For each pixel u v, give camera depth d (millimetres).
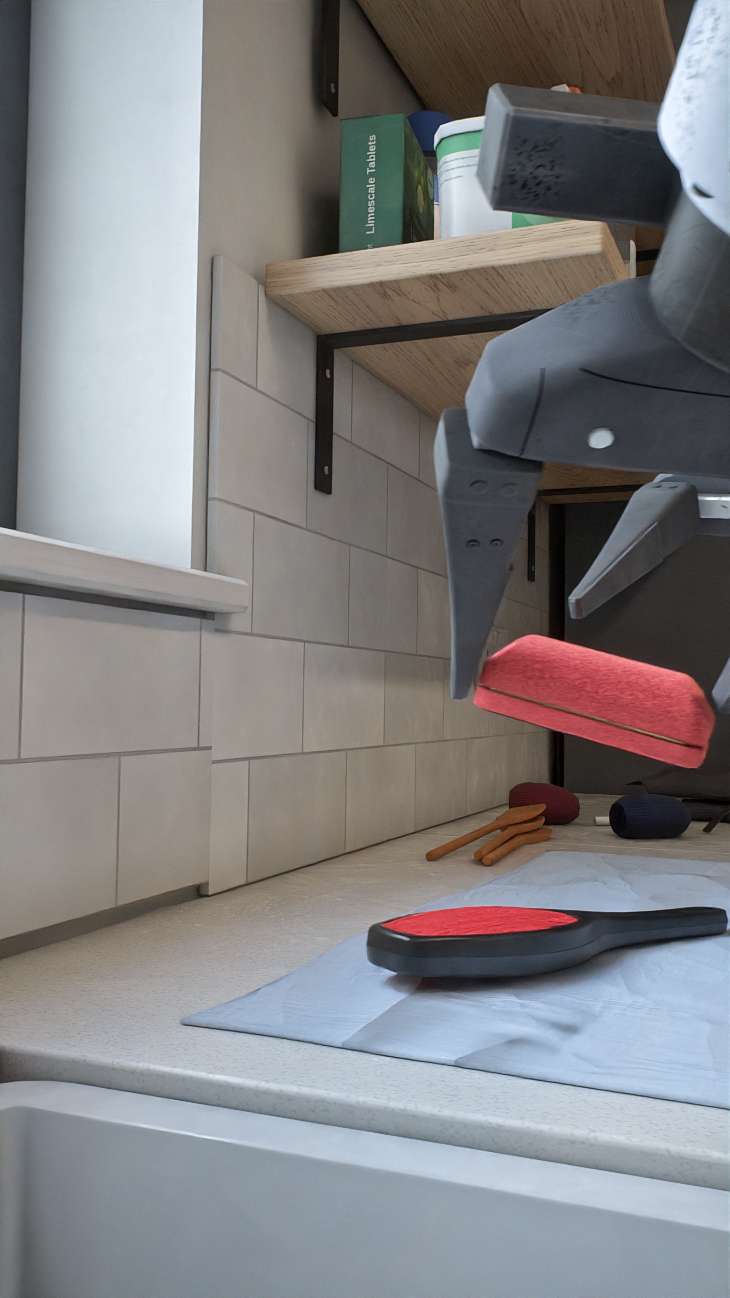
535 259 851
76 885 696
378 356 1094
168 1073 456
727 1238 347
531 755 1788
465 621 343
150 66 878
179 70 868
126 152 883
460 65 1232
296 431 991
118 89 888
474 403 286
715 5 215
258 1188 405
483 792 1533
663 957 661
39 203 911
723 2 212
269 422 943
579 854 1094
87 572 675
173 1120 429
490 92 309
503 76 1253
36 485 898
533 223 901
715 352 254
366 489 1143
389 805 1200
